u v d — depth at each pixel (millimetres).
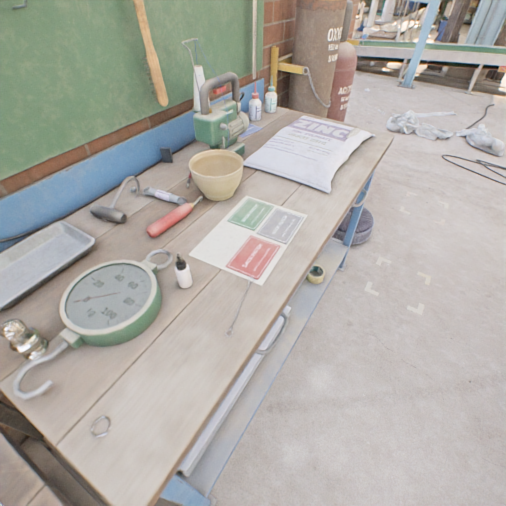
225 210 870
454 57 4376
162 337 577
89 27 689
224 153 915
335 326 1578
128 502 398
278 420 1247
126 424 467
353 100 4165
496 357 1467
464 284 1802
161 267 671
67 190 816
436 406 1298
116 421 469
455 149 3130
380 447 1183
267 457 1151
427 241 2075
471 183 2645
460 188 2581
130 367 533
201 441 960
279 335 696
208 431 982
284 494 1070
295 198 921
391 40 5424
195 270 702
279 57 1510
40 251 733
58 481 922
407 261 1931
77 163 814
